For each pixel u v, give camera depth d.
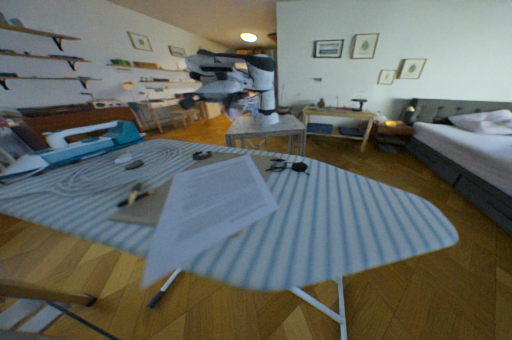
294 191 0.340
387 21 1.659
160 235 0.234
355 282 0.644
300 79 2.167
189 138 2.185
